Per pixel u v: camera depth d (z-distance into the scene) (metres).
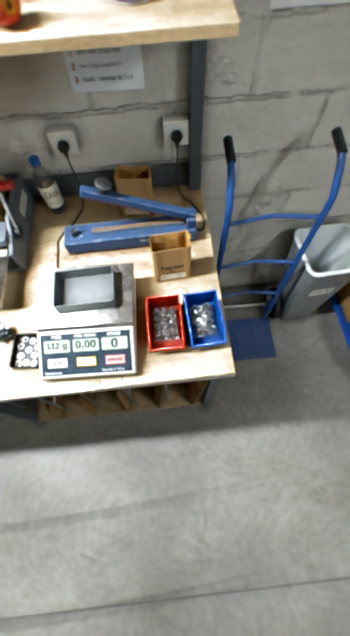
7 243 0.990
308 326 1.942
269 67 0.899
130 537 1.512
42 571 1.465
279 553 1.471
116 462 1.650
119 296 0.906
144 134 1.044
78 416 1.664
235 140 1.098
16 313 1.017
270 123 1.054
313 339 1.906
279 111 1.019
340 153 0.962
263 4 0.770
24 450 1.685
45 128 0.993
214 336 0.959
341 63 0.908
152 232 1.062
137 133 1.039
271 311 1.872
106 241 1.059
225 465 1.631
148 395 1.701
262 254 1.756
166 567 1.460
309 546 1.480
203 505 1.559
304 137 1.115
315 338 1.908
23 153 1.062
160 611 1.395
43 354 0.889
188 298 0.965
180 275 1.036
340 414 1.722
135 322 0.951
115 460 1.654
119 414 1.751
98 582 1.443
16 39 0.536
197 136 1.017
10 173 1.127
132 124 1.009
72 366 0.889
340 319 1.798
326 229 1.519
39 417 1.667
